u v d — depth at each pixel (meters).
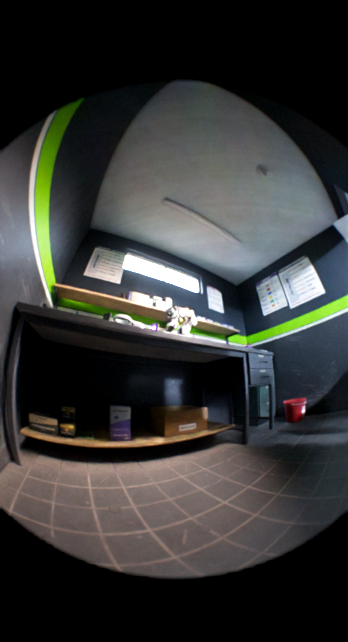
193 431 1.078
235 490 0.414
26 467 0.274
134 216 1.552
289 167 0.666
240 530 0.142
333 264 1.221
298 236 1.554
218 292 2.475
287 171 0.728
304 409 1.233
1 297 0.358
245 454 0.808
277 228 1.542
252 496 0.332
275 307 2.083
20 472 0.206
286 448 0.707
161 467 0.722
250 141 0.539
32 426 0.523
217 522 0.216
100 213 1.430
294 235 1.562
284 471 0.442
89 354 1.188
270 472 0.486
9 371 0.424
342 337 1.111
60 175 0.355
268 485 0.376
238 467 0.642
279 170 0.761
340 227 0.607
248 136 0.484
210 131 0.526
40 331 0.819
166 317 1.627
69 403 1.014
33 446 0.512
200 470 0.674
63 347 1.082
